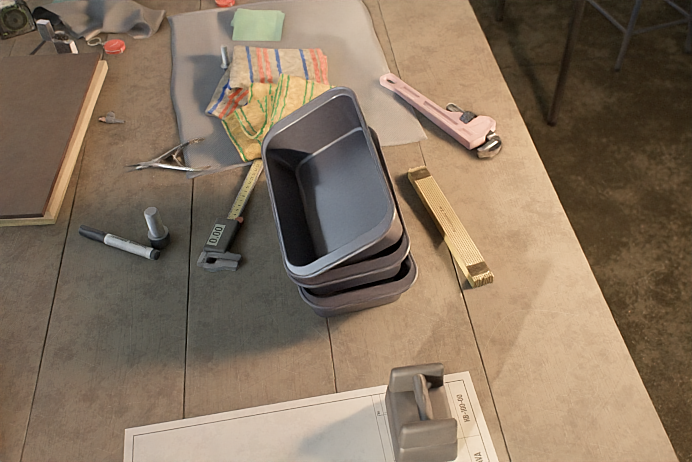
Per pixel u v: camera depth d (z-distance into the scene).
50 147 1.125
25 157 1.110
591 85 2.737
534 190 1.069
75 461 0.801
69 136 1.143
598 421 0.812
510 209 1.044
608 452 0.787
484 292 0.943
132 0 1.493
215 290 0.960
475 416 0.821
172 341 0.907
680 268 2.116
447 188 1.079
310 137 0.972
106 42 1.388
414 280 0.881
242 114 1.180
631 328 1.978
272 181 0.924
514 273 0.963
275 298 0.948
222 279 0.973
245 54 1.269
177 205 1.074
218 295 0.954
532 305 0.926
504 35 2.992
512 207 1.047
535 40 2.959
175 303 0.948
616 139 2.519
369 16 1.415
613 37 2.954
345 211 0.912
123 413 0.840
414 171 1.082
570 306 0.923
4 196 1.052
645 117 2.596
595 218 2.265
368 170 0.924
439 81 1.264
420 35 1.366
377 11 1.430
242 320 0.925
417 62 1.305
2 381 0.875
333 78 1.278
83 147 1.174
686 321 1.988
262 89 1.208
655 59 2.839
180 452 0.804
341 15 1.421
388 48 1.339
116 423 0.832
